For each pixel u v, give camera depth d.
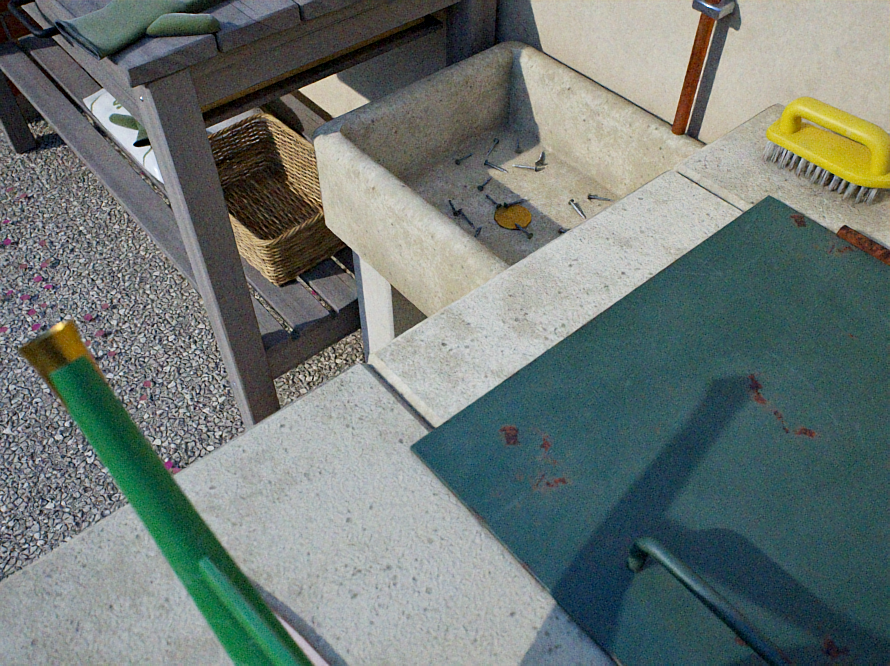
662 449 0.621
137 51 0.928
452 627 0.535
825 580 0.550
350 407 0.654
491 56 1.210
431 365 0.683
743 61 0.977
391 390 0.672
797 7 0.891
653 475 0.605
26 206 2.103
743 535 0.573
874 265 0.757
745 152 0.883
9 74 1.986
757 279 0.744
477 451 0.619
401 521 0.586
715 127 1.059
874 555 0.563
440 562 0.565
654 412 0.644
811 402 0.651
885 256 0.756
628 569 0.556
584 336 0.697
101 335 1.800
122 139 1.741
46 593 0.550
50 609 0.542
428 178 1.219
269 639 0.345
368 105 1.120
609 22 1.111
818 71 0.909
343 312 1.477
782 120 0.842
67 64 2.017
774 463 0.612
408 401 0.666
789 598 0.542
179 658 0.521
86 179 2.178
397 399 0.662
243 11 0.991
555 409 0.646
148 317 1.842
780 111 0.936
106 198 2.124
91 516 1.507
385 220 1.032
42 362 0.343
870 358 0.681
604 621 0.532
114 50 0.916
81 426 0.356
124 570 0.561
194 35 0.952
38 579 0.557
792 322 0.708
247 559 0.567
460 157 1.254
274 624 0.396
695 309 0.719
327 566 0.563
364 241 1.117
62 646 0.526
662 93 1.100
